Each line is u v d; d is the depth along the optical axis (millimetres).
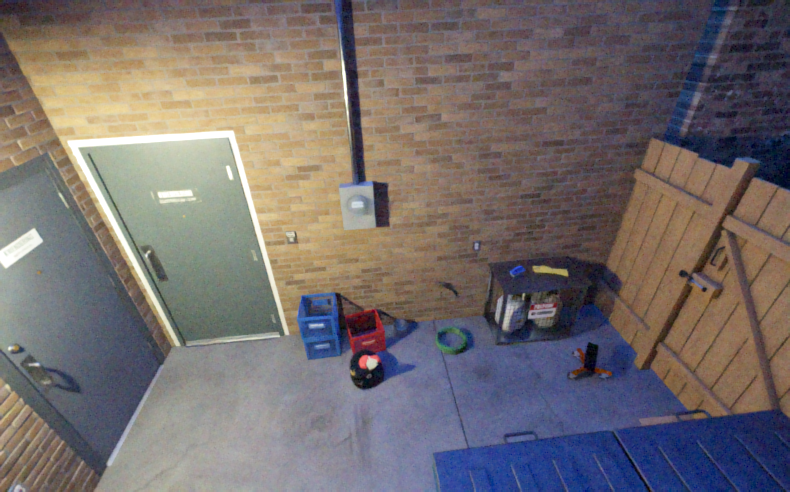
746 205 2289
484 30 2442
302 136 2695
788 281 2096
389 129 2734
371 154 2825
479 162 2956
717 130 3033
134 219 2928
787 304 2110
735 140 3102
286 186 2893
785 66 2799
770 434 1725
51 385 2322
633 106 2834
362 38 2392
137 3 2169
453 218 3222
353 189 2859
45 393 2278
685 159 2693
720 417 1805
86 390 2597
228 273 3306
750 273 2301
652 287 3114
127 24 2220
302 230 3128
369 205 2950
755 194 2231
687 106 2980
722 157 3180
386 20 2349
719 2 2652
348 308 3668
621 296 3514
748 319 2281
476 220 3256
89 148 2583
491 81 2625
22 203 2233
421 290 3641
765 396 2219
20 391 2111
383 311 3741
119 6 2168
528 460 1665
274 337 3767
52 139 2479
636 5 2453
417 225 3220
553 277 3301
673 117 3121
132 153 2649
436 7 2340
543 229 3391
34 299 2258
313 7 2272
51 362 2338
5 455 1993
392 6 2311
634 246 3284
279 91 2511
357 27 2354
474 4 2353
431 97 2639
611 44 2571
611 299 3604
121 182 2755
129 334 3100
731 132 3057
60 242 2485
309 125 2656
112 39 2251
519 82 2647
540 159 2996
